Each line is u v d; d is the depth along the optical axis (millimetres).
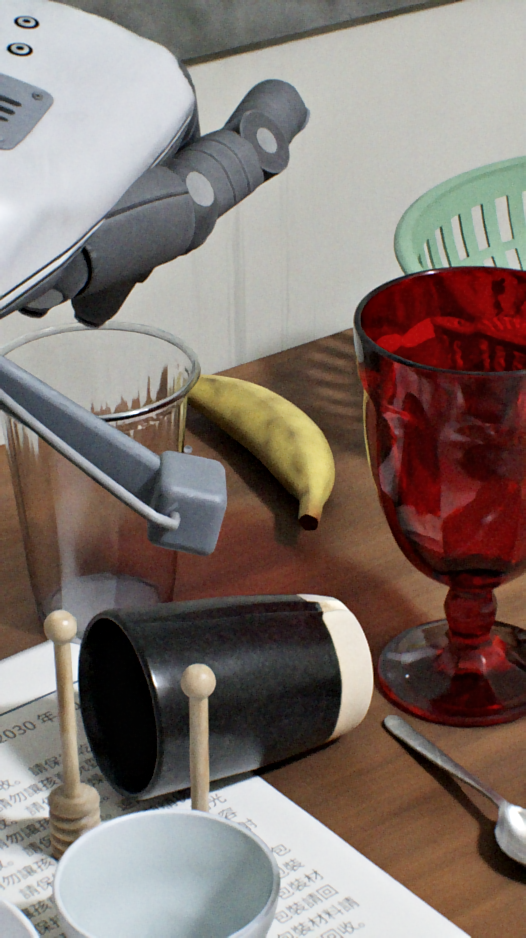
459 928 812
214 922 779
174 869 781
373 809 875
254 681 855
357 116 1359
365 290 1420
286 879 838
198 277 1335
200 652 849
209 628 859
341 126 1354
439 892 830
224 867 774
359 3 1309
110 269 670
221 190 721
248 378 1208
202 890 780
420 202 1164
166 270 1318
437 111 1396
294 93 771
